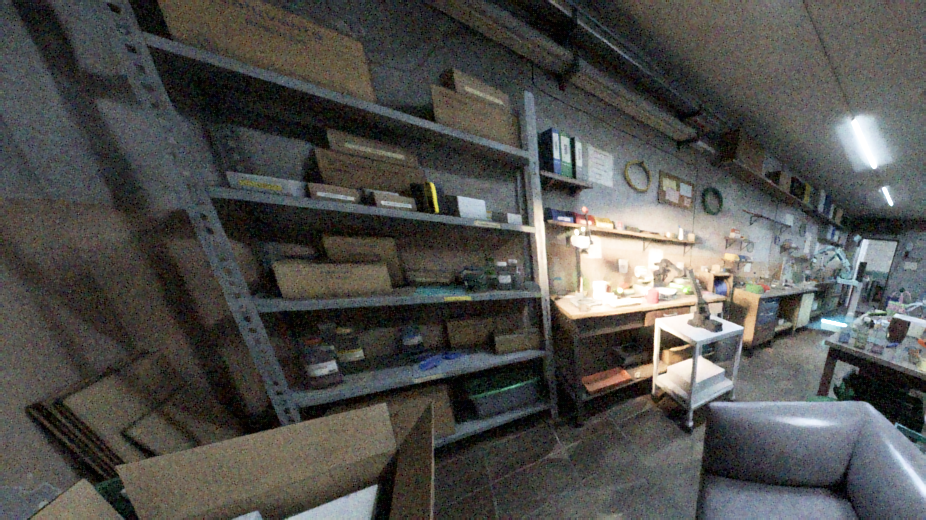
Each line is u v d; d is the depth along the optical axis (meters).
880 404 1.561
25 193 0.639
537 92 1.363
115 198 0.731
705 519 0.734
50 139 0.664
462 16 1.066
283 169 0.903
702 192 2.451
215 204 0.833
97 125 0.696
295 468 0.569
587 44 1.383
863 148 2.660
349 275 0.910
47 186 0.673
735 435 0.804
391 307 1.170
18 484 0.555
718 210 2.630
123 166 0.729
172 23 0.619
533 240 1.518
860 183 3.793
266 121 0.861
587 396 1.517
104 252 0.738
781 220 3.801
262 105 0.849
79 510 0.400
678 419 1.698
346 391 0.932
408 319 1.176
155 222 0.776
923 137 2.284
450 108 0.982
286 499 0.567
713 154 2.433
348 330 1.001
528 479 1.167
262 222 0.891
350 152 0.930
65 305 0.670
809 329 4.331
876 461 0.759
